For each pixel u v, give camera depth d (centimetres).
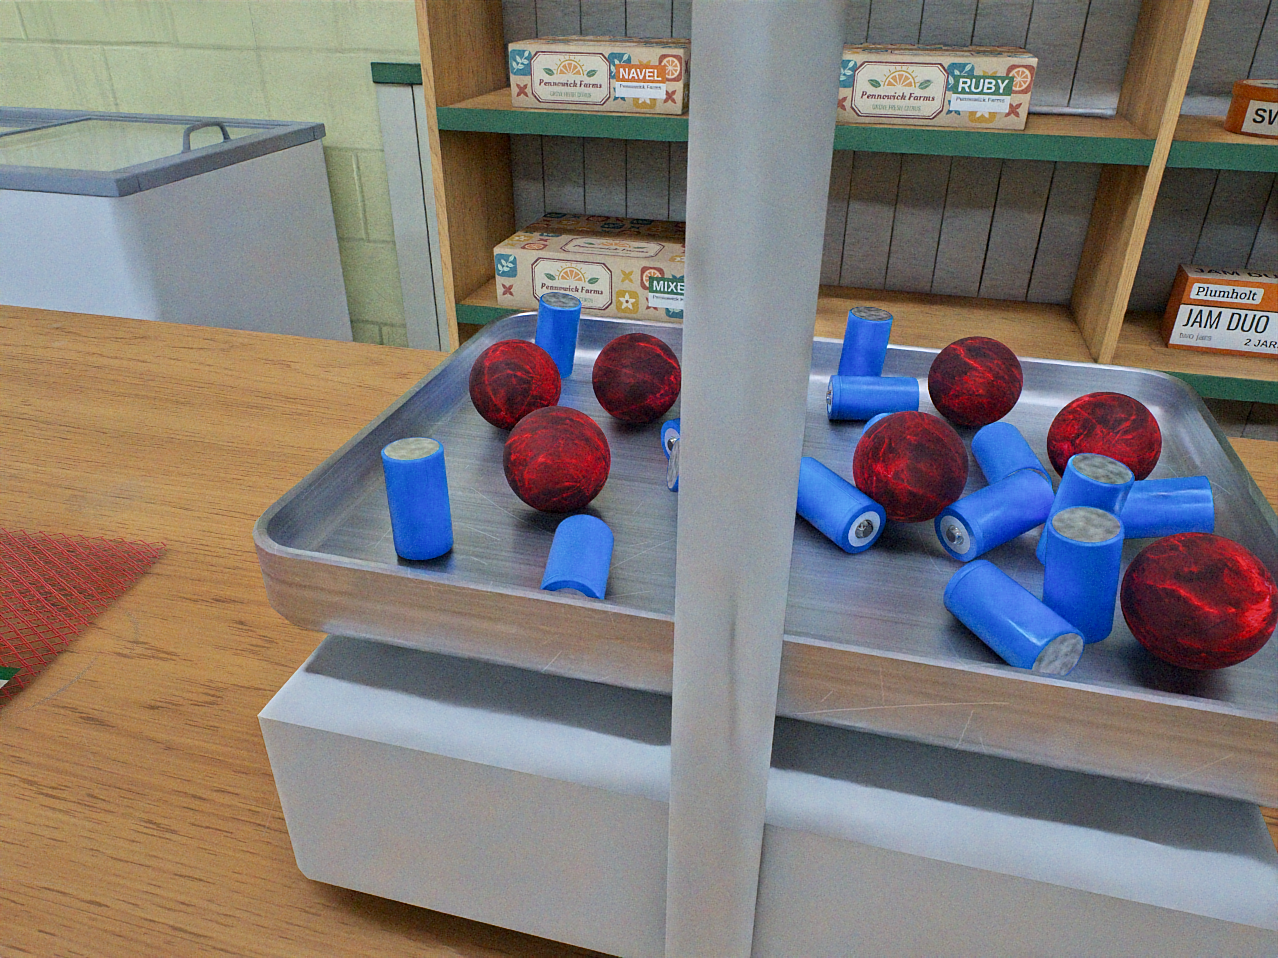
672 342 42.8
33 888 30.9
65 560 46.8
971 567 25.6
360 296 224.3
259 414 62.9
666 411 36.8
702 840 21.9
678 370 36.3
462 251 180.2
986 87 144.4
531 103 163.6
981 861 22.4
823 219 15.4
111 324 78.1
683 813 21.9
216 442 59.3
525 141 195.1
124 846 32.3
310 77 201.3
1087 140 139.4
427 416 36.9
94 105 218.0
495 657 25.8
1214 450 32.8
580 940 27.7
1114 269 151.5
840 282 192.5
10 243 159.3
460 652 26.1
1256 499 29.0
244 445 58.9
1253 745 21.0
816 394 40.1
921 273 187.4
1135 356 159.1
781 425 16.7
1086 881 21.9
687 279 16.0
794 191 14.6
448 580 25.0
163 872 31.4
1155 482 28.8
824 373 41.5
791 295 15.5
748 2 13.2
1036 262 180.9
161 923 29.8
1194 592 22.8
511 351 34.9
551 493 29.5
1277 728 20.6
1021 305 182.4
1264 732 20.8
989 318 175.6
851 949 24.8
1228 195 167.2
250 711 38.2
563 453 29.1
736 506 17.3
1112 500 26.5
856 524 28.7
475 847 26.9
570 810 25.0
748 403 16.3
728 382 16.1
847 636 25.8
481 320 180.2
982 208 178.7
